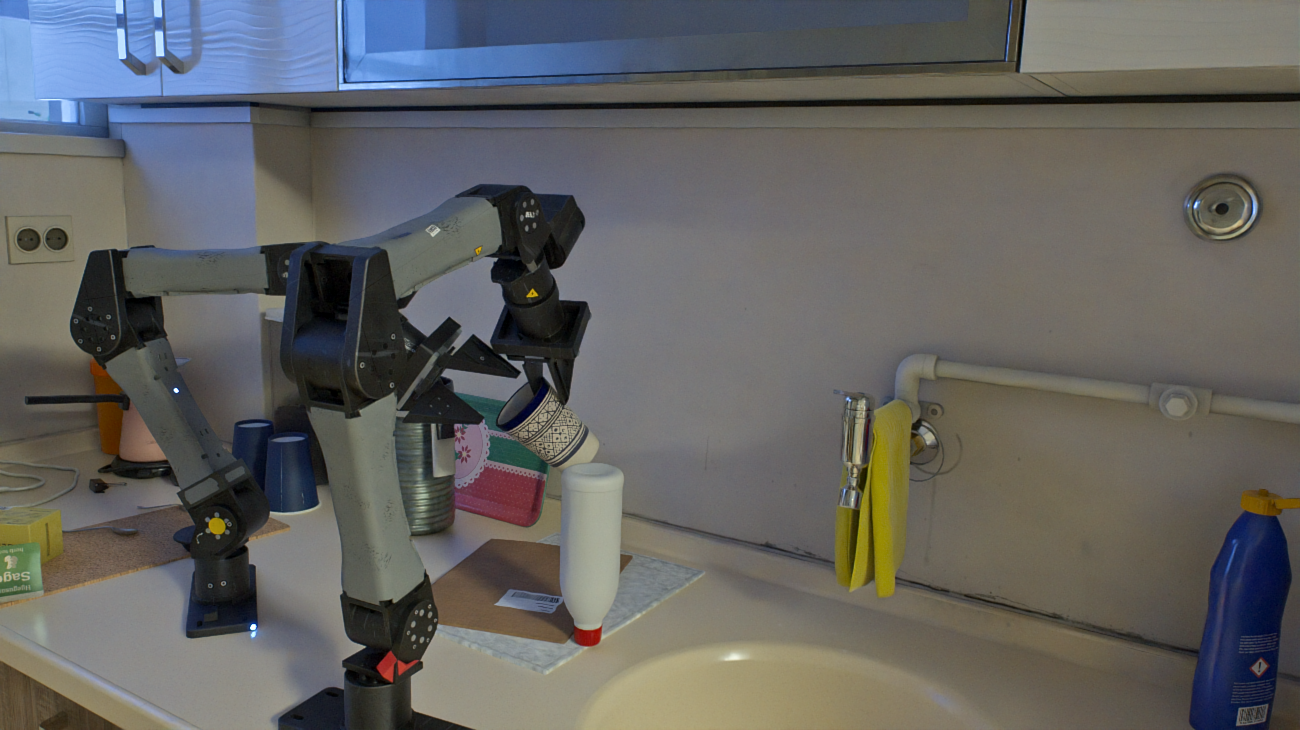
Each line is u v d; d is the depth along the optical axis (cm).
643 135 137.1
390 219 165.5
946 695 105.1
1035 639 115.3
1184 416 100.1
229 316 172.9
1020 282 113.0
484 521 152.3
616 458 146.9
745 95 118.5
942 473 120.8
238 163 166.1
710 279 134.5
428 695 100.7
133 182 183.0
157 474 167.0
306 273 84.0
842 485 110.1
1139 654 109.4
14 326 171.6
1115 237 107.2
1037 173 110.5
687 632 117.0
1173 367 105.8
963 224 115.6
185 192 174.9
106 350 111.8
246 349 171.6
